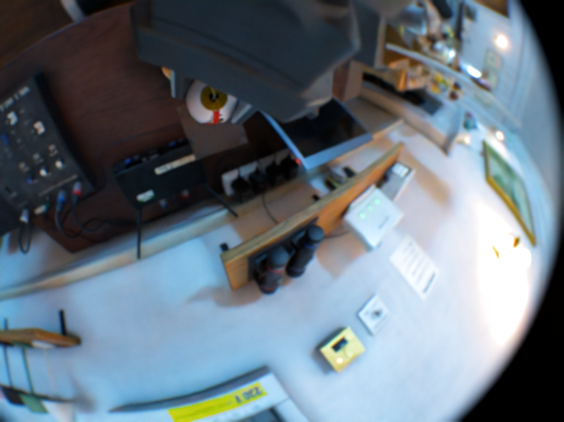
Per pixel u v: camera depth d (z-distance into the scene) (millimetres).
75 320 354
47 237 574
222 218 598
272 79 80
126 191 418
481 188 481
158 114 390
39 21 430
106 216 478
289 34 54
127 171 389
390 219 386
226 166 571
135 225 539
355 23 51
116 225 508
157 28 67
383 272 407
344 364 234
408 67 658
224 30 62
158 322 387
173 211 587
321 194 652
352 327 323
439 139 768
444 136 723
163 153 415
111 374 255
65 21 522
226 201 655
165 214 584
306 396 215
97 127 337
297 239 332
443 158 708
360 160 762
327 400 191
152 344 340
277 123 438
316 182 696
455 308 213
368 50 518
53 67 219
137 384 248
